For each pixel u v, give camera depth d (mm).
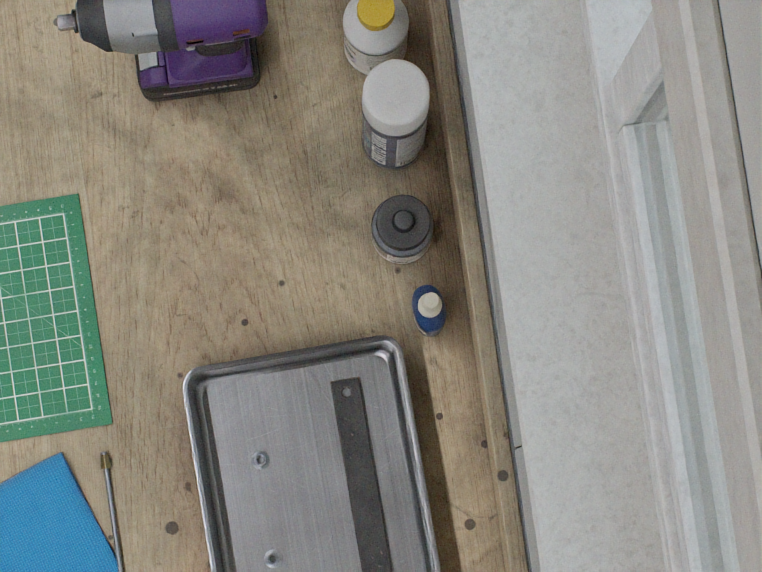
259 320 2120
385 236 2035
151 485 2100
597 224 1561
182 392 2067
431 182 2137
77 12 1910
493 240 1562
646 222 1479
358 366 2111
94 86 2149
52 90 2149
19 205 2132
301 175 2138
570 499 1536
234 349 2116
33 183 2137
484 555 2091
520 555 2012
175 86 2093
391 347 2086
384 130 1935
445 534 2094
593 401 1545
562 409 1544
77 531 2085
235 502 2095
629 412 1544
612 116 1529
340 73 2151
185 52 2068
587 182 1565
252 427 2104
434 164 2140
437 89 2134
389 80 1904
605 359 1548
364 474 2093
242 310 2121
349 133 2143
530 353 1549
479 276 2045
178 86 2095
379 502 2090
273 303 2122
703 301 762
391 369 2110
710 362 765
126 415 2108
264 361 2072
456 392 2111
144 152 2141
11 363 2112
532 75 1575
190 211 2133
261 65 2152
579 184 1564
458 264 2127
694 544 1452
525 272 1556
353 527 2092
